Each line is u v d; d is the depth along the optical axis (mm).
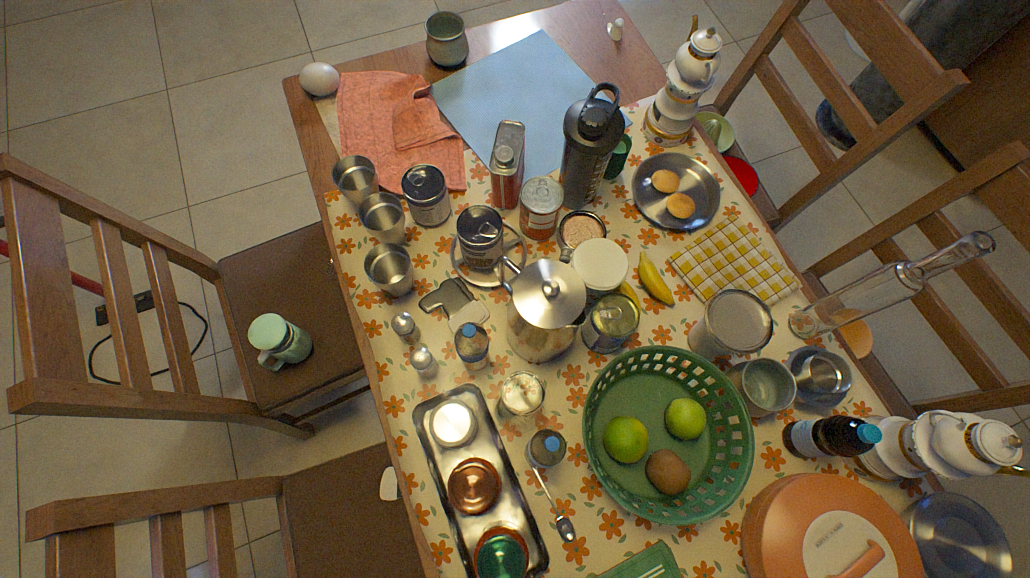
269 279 1149
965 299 1670
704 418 708
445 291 809
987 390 942
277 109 1887
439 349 788
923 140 1924
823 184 1124
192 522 1346
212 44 2001
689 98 844
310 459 1416
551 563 679
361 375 1151
